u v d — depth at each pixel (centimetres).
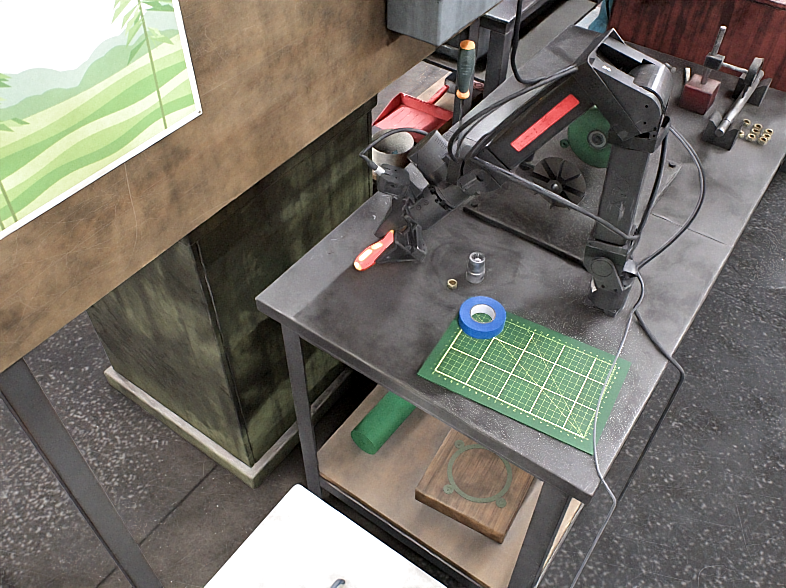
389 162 225.1
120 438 183.0
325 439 183.7
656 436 185.6
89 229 81.8
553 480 96.0
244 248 129.7
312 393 180.9
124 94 77.4
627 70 92.7
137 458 179.2
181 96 84.3
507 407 101.6
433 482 147.2
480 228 127.5
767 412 191.0
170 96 82.9
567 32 176.8
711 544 166.1
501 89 158.6
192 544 164.5
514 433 99.1
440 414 103.0
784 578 160.8
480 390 103.5
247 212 125.7
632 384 104.9
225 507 170.7
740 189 136.0
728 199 133.9
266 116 99.0
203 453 180.5
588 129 132.0
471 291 117.1
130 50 75.6
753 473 178.7
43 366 198.1
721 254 123.8
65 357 200.3
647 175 136.6
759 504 173.0
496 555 141.5
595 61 86.6
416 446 157.9
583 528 168.4
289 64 98.1
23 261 76.2
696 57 171.4
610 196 99.0
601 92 86.9
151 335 154.9
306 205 140.4
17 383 84.1
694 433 186.3
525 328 111.5
